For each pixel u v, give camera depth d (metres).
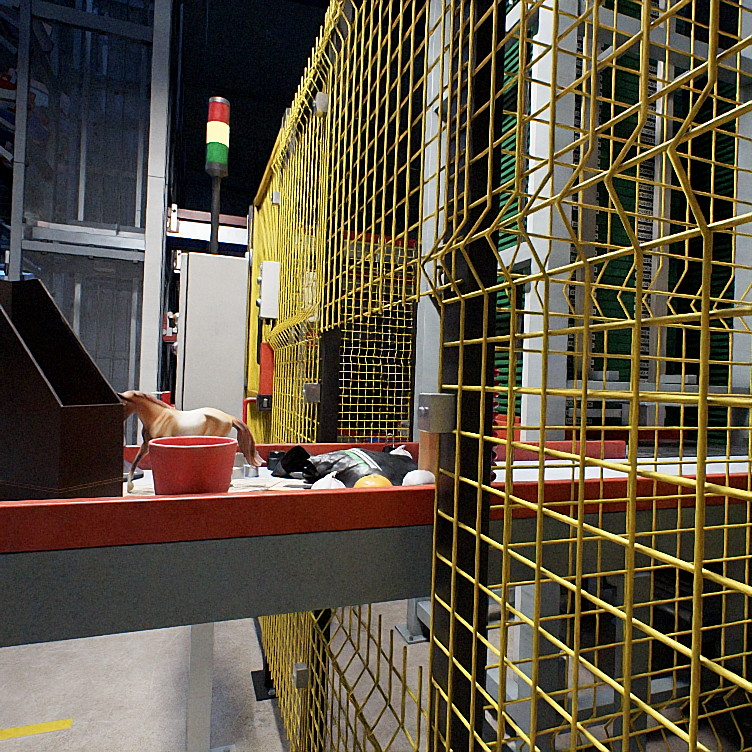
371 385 10.301
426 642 2.224
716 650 1.991
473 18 0.573
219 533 0.599
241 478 0.921
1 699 1.744
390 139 17.203
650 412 1.693
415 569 0.682
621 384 1.589
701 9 11.486
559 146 1.497
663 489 0.828
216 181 1.425
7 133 5.437
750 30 1.829
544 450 0.437
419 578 0.684
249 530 0.610
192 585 0.589
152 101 3.411
